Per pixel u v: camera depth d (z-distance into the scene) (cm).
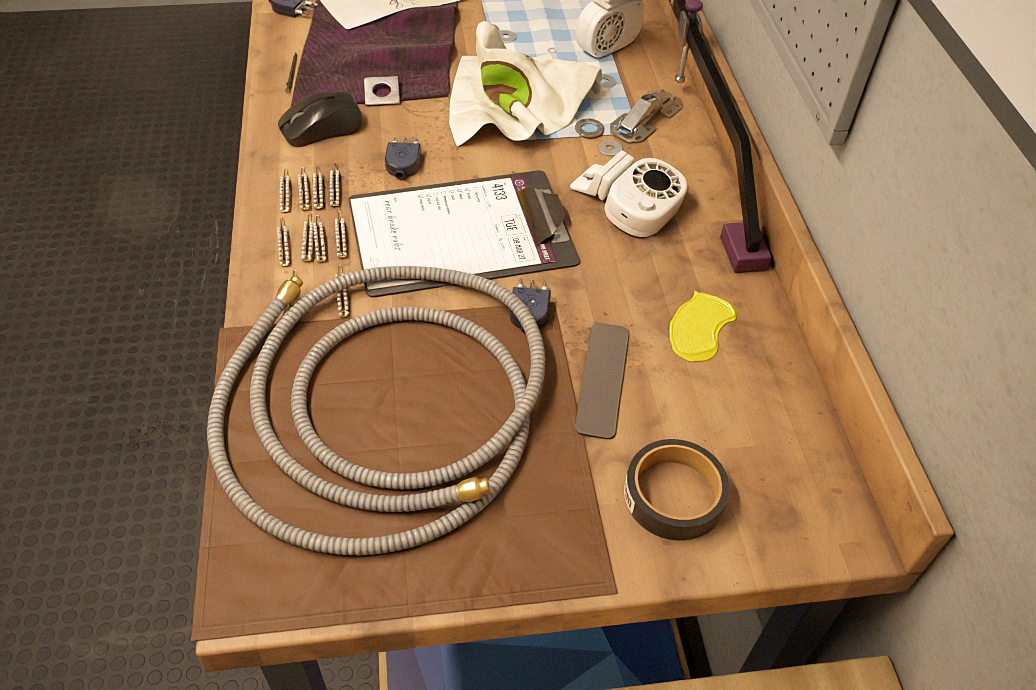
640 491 82.8
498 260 103.8
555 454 87.9
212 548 80.8
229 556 80.3
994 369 69.7
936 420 78.1
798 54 95.1
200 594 78.0
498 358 93.9
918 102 76.9
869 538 83.3
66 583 173.7
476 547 81.5
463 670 144.9
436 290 101.2
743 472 87.3
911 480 79.1
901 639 87.1
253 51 129.3
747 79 113.5
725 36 119.8
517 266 103.3
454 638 79.0
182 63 281.1
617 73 128.0
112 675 163.0
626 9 127.0
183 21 295.7
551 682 144.0
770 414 91.7
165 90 272.2
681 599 79.2
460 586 79.1
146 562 176.8
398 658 145.8
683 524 80.8
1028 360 65.8
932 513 77.0
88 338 211.6
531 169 114.7
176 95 270.8
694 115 122.6
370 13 134.9
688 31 117.2
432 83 125.2
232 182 247.1
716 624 144.5
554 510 84.1
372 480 84.1
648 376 94.4
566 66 122.6
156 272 225.3
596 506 84.4
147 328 213.9
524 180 112.7
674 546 82.2
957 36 70.9
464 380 93.3
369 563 80.3
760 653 107.0
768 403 92.6
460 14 136.8
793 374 95.1
